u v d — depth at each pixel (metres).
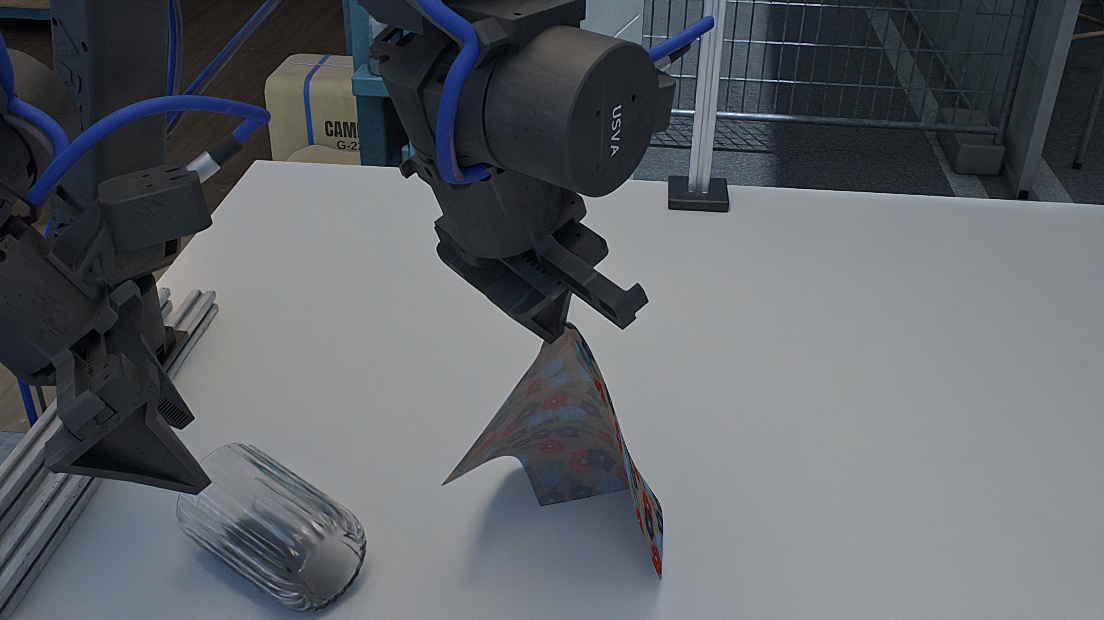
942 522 0.709
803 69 4.306
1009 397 0.830
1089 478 0.750
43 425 0.746
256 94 3.939
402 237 1.036
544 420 0.696
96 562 0.663
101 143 0.662
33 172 0.534
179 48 0.748
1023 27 3.225
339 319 0.908
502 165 0.450
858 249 1.033
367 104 1.680
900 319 0.925
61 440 0.506
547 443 0.732
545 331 0.590
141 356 0.608
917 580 0.664
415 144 0.481
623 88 0.425
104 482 0.726
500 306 0.536
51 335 0.517
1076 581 0.665
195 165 0.541
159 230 0.524
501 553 0.677
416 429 0.782
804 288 0.967
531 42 0.423
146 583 0.649
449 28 0.410
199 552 0.672
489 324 0.906
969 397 0.829
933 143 3.673
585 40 0.417
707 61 1.038
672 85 0.534
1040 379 0.852
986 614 0.641
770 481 0.741
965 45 4.057
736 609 0.641
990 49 3.736
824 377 0.849
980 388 0.840
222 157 0.544
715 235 1.052
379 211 1.083
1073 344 0.897
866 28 4.799
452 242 0.555
